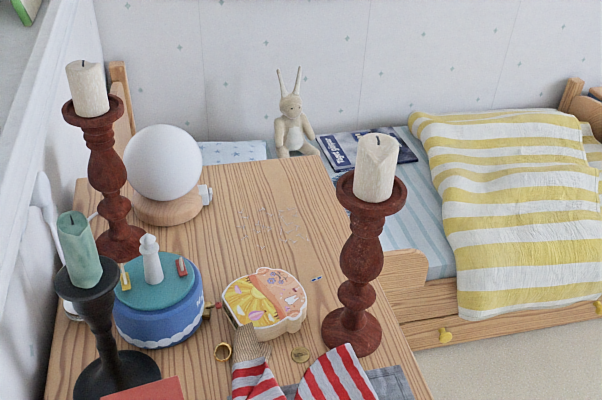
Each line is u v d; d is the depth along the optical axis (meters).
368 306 0.637
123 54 1.653
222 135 1.898
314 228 0.854
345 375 0.638
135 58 1.669
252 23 1.687
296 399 0.615
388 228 1.534
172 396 0.526
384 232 1.520
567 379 1.564
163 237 0.825
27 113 0.351
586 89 2.149
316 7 1.703
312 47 1.779
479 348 1.639
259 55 1.754
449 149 1.735
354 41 1.801
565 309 1.634
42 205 0.624
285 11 1.688
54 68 0.446
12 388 0.563
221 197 0.907
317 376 0.639
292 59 1.788
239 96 1.824
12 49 0.478
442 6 1.798
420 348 1.581
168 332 0.648
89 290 0.500
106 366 0.586
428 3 1.780
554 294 1.451
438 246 1.481
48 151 0.830
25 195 0.325
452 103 2.041
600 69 2.105
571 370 1.589
